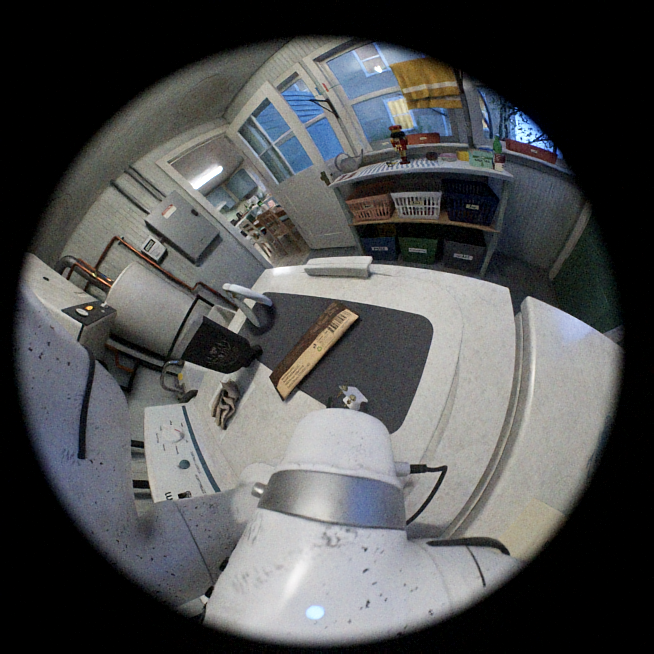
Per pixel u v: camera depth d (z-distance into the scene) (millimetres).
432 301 190
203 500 63
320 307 286
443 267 1080
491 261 826
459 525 66
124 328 477
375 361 198
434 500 95
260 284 475
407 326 194
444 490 95
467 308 163
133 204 397
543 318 83
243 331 389
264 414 252
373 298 241
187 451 239
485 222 502
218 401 295
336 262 287
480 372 129
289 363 244
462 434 116
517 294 630
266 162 1020
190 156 709
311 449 73
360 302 251
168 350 744
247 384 303
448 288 188
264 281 470
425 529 77
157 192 504
